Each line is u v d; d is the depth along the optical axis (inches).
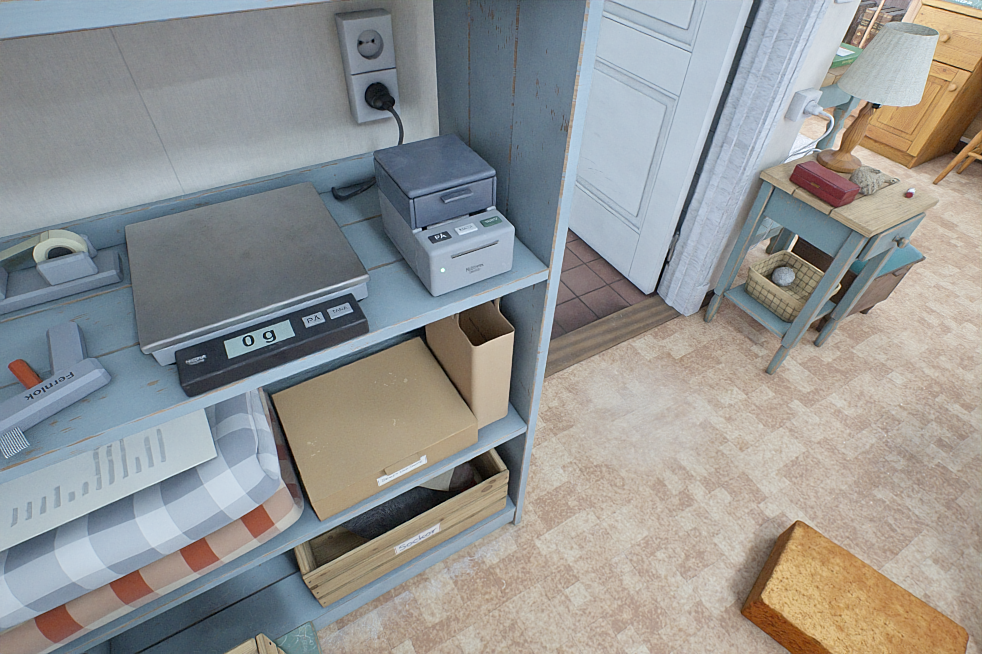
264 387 39.88
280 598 42.33
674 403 62.91
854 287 62.83
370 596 44.47
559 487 54.66
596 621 45.66
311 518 32.91
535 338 31.96
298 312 23.04
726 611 46.51
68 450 19.27
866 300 69.48
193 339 21.59
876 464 57.64
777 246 70.10
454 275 24.93
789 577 44.61
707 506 53.60
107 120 25.11
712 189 61.26
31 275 24.66
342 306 23.27
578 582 47.95
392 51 28.62
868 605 43.13
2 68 22.00
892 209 51.85
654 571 48.83
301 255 24.81
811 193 53.60
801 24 47.02
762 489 55.12
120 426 19.83
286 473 33.77
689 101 57.89
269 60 27.06
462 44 27.23
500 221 25.07
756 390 64.69
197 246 25.09
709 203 62.39
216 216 26.94
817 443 59.40
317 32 27.37
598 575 48.44
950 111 99.52
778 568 45.11
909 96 49.53
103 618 26.88
